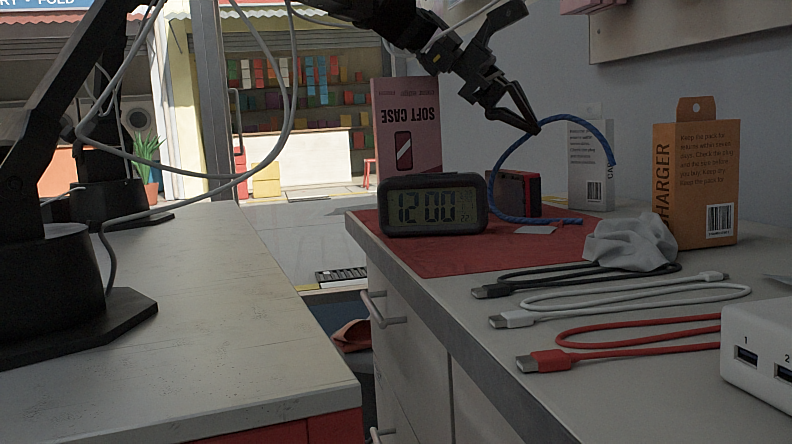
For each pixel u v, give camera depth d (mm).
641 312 446
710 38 776
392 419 952
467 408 547
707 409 299
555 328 424
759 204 749
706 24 781
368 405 2021
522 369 353
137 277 708
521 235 749
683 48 855
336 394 377
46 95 517
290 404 369
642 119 963
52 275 490
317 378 392
